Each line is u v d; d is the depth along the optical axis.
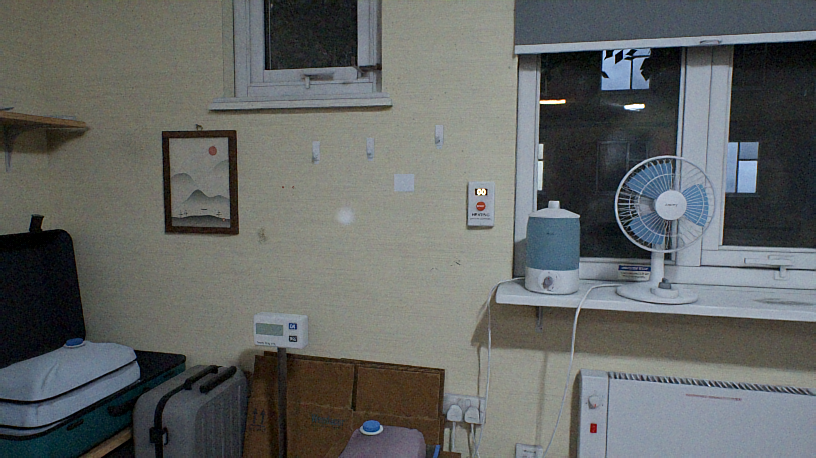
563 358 1.726
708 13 1.533
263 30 1.962
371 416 1.794
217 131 1.916
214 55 1.917
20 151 2.006
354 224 1.850
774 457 1.519
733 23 1.521
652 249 1.461
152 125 1.999
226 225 1.949
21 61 2.001
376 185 1.820
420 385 1.779
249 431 1.883
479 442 1.713
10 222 1.975
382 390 1.799
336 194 1.856
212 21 1.908
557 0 1.623
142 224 2.045
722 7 1.524
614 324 1.681
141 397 1.653
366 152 1.813
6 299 1.938
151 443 1.620
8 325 1.937
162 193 2.014
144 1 1.963
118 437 1.645
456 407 1.775
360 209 1.840
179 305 2.038
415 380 1.784
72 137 2.085
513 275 1.832
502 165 1.719
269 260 1.935
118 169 2.049
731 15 1.521
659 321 1.650
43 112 2.096
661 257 1.485
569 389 1.730
